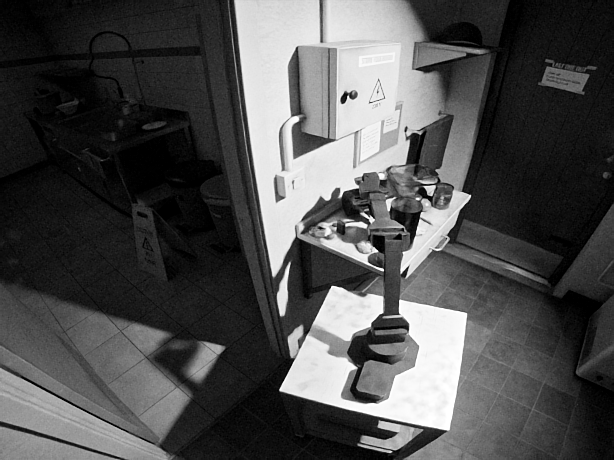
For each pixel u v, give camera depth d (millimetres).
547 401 1507
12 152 3645
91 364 1721
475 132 1849
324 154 1165
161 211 2995
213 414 1532
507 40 1447
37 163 3967
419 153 1691
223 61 705
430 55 1236
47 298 2123
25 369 727
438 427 808
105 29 2417
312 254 1453
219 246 2584
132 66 2520
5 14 2984
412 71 1342
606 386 1476
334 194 1351
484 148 1952
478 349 1814
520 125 1738
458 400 1568
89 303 2103
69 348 1570
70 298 2133
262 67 770
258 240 1146
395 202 1116
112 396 1414
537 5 1297
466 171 2091
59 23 2864
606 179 1564
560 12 1266
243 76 727
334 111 887
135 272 2356
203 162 2506
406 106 1458
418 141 1608
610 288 1768
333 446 1406
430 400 877
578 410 1447
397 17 1060
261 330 1966
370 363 931
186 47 1984
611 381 1436
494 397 1562
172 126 2417
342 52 771
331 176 1270
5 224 2922
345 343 1047
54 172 3882
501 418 1463
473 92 1657
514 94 1644
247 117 808
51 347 1162
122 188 2845
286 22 737
